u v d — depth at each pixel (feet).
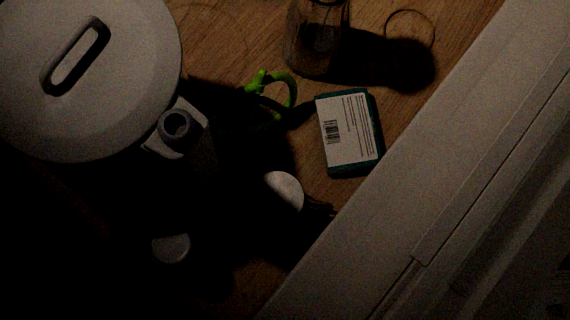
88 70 1.971
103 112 1.947
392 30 2.955
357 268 2.231
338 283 2.217
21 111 1.935
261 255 2.712
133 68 1.980
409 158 2.321
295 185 2.538
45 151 1.923
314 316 2.190
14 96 1.944
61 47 1.875
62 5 2.014
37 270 2.650
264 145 2.812
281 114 2.801
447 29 2.970
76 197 2.723
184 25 2.911
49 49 1.979
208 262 2.679
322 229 2.747
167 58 2.001
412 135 2.340
